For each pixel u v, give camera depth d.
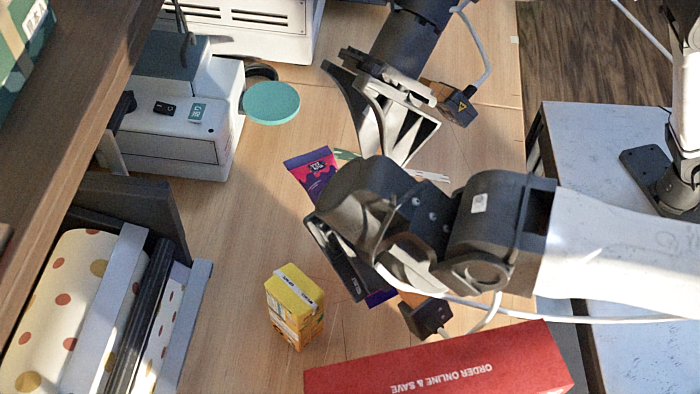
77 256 0.657
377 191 0.430
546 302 1.572
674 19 0.679
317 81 0.995
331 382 0.493
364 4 1.116
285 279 0.665
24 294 0.392
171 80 0.792
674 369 0.773
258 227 0.827
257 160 0.894
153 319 0.707
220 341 0.731
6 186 0.420
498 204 0.422
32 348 0.597
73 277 0.642
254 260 0.797
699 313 0.403
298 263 0.798
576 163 0.962
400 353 0.510
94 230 0.677
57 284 0.638
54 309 0.621
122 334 0.661
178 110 0.800
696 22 0.601
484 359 0.511
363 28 1.077
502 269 0.409
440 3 0.594
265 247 0.809
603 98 2.235
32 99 0.468
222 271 0.786
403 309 0.586
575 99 2.224
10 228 0.394
